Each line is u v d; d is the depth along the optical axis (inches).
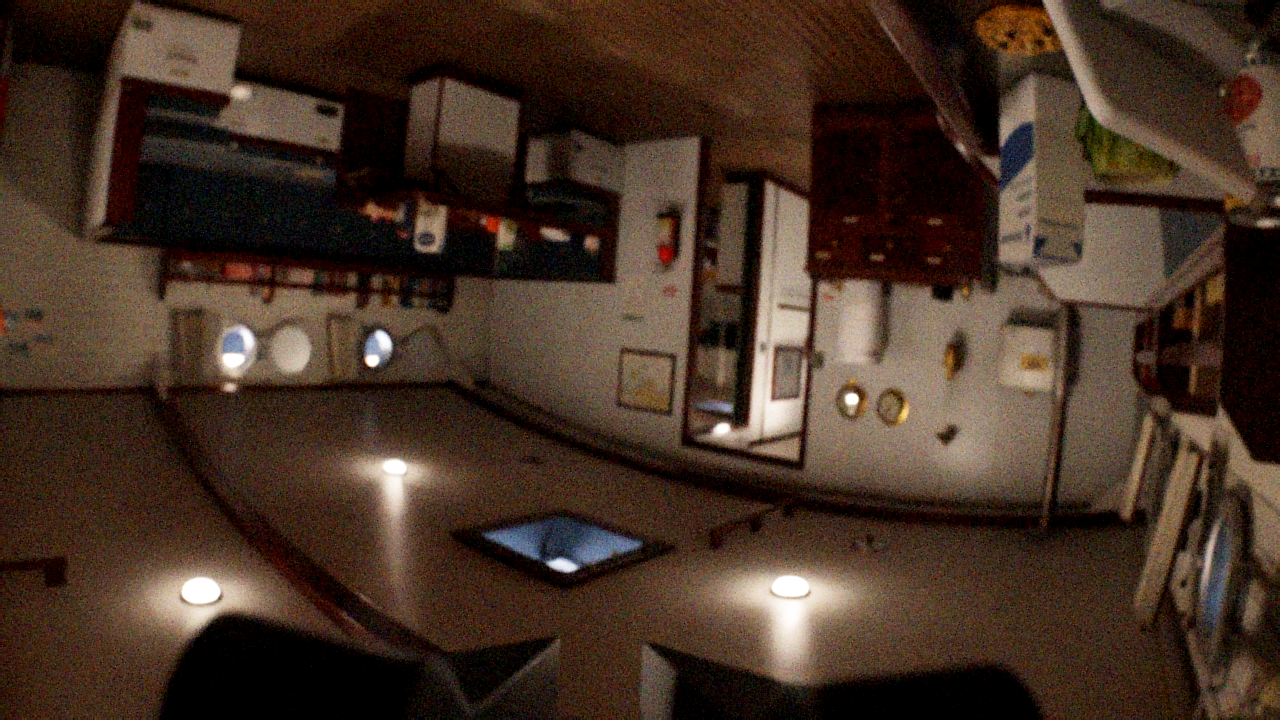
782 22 105.47
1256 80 14.87
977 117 25.97
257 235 165.02
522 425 202.01
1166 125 10.78
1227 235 26.55
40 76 112.21
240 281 158.25
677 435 188.71
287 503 112.06
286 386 178.48
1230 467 44.41
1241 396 26.10
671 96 151.78
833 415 159.96
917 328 146.87
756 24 107.71
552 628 79.67
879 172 134.99
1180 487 49.99
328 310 188.14
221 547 88.37
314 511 111.30
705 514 138.91
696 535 123.59
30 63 109.15
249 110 139.17
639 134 188.04
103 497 92.15
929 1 18.95
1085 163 31.05
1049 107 22.59
